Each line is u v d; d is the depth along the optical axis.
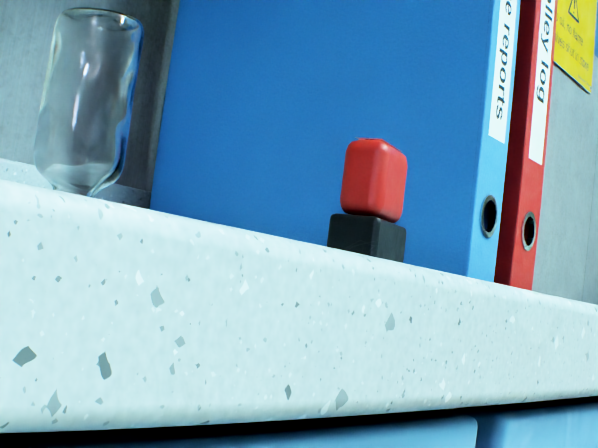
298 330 0.162
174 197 0.743
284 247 0.158
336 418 0.216
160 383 0.134
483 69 0.622
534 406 0.308
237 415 0.151
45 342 0.116
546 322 0.265
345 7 0.680
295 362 0.162
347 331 0.175
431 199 0.634
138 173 0.789
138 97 0.780
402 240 0.513
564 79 1.634
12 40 0.662
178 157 0.745
